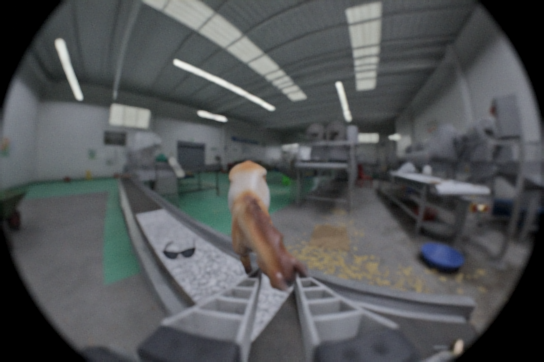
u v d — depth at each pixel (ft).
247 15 10.053
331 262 3.528
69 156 13.493
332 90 26.274
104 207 6.282
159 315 1.580
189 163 34.814
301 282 0.229
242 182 0.513
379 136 49.782
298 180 8.754
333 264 3.423
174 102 29.946
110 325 1.010
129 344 0.865
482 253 1.914
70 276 1.472
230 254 1.831
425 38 8.469
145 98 24.085
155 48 12.360
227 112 40.767
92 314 1.016
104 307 1.268
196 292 1.075
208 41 13.262
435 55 10.296
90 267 2.025
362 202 9.462
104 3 4.453
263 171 0.580
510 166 1.893
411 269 2.535
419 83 17.246
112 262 2.520
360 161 20.775
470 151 5.364
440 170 6.966
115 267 2.391
